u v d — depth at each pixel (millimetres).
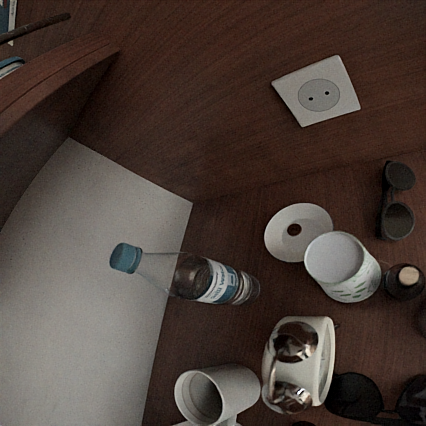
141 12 132
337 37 131
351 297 187
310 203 292
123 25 146
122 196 425
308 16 119
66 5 112
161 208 491
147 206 465
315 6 108
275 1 112
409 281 112
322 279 156
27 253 260
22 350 199
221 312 317
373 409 107
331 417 134
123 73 212
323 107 210
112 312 339
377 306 183
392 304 173
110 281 357
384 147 248
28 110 107
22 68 98
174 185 486
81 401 221
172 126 302
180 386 195
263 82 206
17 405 149
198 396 200
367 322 181
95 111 282
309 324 153
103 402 246
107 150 386
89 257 342
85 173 371
